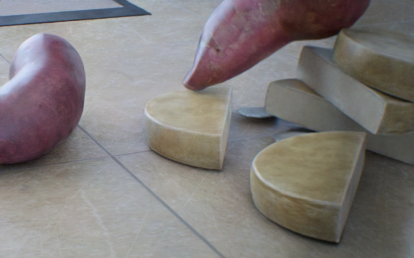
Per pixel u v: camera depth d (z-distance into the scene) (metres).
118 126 0.773
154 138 0.707
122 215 0.605
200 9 1.211
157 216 0.604
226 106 0.732
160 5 1.235
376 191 0.641
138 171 0.678
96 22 1.141
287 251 0.556
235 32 0.748
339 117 0.723
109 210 0.613
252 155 0.708
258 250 0.557
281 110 0.759
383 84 0.656
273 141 0.737
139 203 0.624
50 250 0.558
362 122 0.670
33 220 0.599
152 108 0.735
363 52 0.668
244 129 0.764
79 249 0.559
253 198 0.619
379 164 0.689
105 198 0.632
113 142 0.736
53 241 0.570
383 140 0.700
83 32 1.091
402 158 0.692
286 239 0.571
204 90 0.781
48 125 0.673
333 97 0.713
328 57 0.737
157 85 0.885
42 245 0.565
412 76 0.642
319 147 0.642
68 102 0.687
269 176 0.599
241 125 0.774
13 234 0.579
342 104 0.699
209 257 0.549
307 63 0.759
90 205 0.621
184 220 0.598
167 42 1.044
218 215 0.605
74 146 0.728
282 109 0.758
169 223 0.594
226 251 0.556
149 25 1.124
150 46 1.027
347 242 0.567
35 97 0.673
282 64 0.954
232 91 0.865
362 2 0.712
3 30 1.102
